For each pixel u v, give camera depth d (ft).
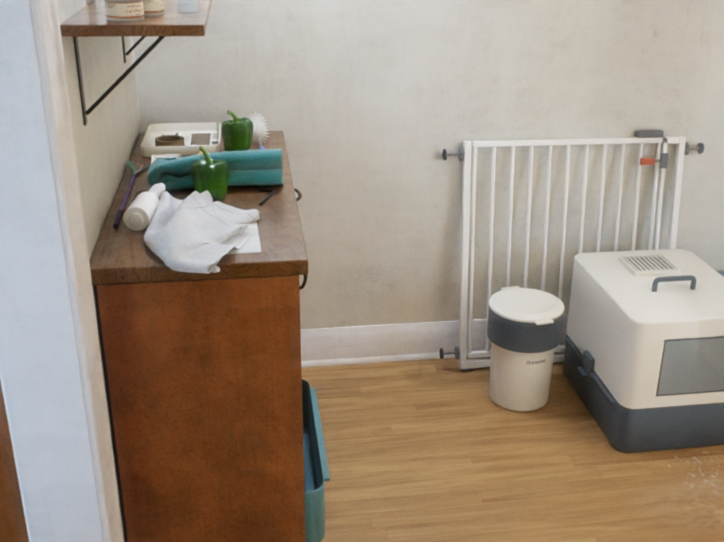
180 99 8.346
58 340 4.891
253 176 6.725
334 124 8.697
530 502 7.554
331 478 7.798
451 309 9.733
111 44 6.751
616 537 7.165
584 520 7.352
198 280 5.421
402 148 8.914
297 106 8.564
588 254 9.149
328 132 8.718
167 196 6.194
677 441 8.290
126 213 5.831
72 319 4.857
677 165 9.389
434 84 8.715
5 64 4.289
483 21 8.556
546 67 8.845
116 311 5.406
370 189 9.025
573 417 8.808
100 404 5.290
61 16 4.931
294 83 8.473
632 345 7.838
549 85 8.924
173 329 5.518
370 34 8.417
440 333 9.774
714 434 8.335
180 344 5.566
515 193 9.323
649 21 8.845
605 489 7.745
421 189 9.122
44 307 4.803
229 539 6.215
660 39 8.939
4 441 5.906
